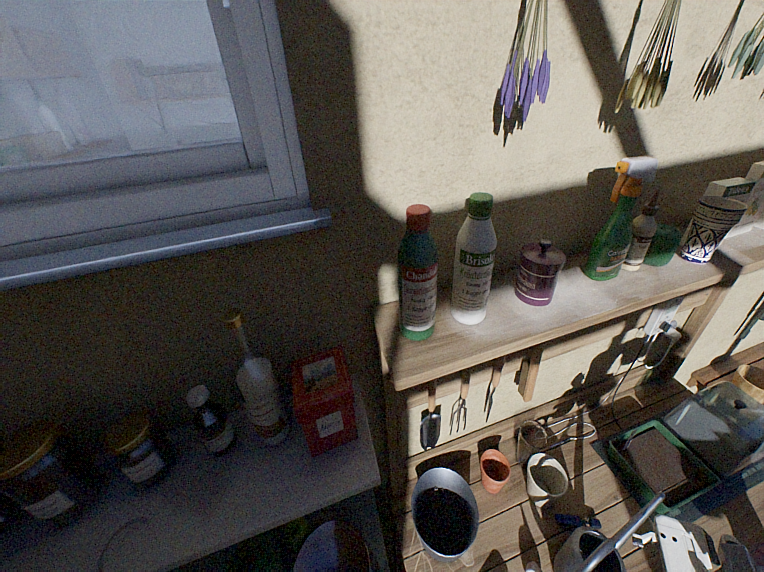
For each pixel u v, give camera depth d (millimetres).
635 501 927
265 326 582
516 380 968
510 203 626
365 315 647
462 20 441
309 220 473
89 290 456
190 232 463
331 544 833
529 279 586
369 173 505
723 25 583
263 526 486
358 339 673
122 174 455
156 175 469
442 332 562
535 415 1079
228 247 490
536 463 959
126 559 461
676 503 908
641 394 1212
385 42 424
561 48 506
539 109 546
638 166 540
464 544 867
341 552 831
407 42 433
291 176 488
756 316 1352
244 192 478
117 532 490
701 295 1040
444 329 568
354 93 442
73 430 559
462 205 592
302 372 547
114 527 496
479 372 842
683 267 678
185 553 462
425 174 537
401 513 942
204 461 572
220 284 515
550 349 901
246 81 449
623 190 581
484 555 849
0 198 425
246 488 530
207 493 528
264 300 555
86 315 472
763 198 734
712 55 608
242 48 395
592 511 914
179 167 473
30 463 437
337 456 564
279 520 492
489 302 623
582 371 1080
